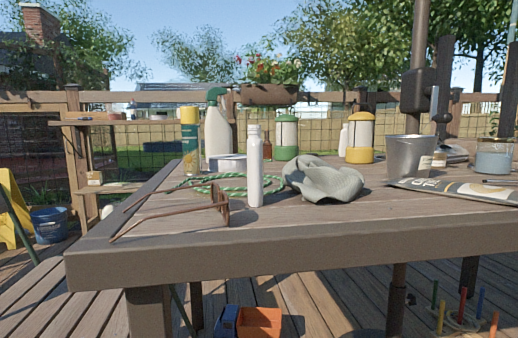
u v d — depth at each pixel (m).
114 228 0.387
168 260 0.332
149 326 0.393
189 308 1.405
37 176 5.296
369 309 1.375
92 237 0.357
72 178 2.415
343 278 1.657
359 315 1.333
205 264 0.340
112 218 0.429
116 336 0.599
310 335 1.211
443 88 1.082
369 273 1.705
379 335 1.132
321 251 0.359
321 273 1.718
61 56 4.962
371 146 0.971
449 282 1.592
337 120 14.059
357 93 2.638
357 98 2.646
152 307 0.388
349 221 0.407
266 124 13.729
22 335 0.604
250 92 2.312
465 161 0.989
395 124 11.989
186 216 0.437
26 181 4.817
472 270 1.406
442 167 0.847
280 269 0.356
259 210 0.463
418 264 1.802
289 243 0.351
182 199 0.539
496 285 1.552
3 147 8.169
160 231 0.376
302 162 0.589
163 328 0.396
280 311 1.192
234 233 0.363
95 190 2.199
